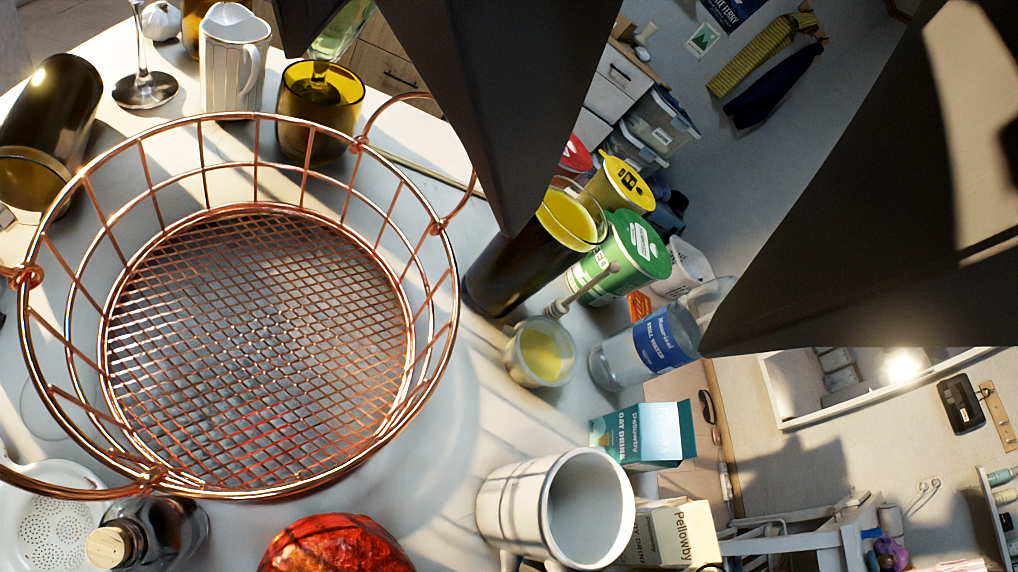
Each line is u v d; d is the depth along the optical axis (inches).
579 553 8.02
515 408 12.21
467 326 12.79
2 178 3.73
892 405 42.55
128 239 6.83
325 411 8.57
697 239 92.86
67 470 3.64
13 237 4.41
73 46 24.38
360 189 12.86
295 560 4.87
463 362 11.95
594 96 64.39
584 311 17.11
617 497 8.79
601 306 17.52
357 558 5.51
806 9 55.65
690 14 61.86
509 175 2.31
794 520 47.15
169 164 8.39
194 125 9.45
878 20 53.21
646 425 11.46
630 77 60.65
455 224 14.96
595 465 9.16
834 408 47.97
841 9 53.81
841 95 62.58
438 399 10.75
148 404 5.80
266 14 41.03
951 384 33.63
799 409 53.36
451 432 10.43
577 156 15.84
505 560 8.39
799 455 53.63
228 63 8.51
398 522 8.16
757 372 67.22
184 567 4.67
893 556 22.27
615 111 67.10
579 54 2.16
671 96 73.08
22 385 3.78
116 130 7.38
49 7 21.87
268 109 11.81
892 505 30.63
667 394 64.96
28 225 4.79
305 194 11.28
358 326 10.35
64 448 4.04
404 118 16.51
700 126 86.37
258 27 9.38
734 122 82.12
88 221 6.11
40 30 20.67
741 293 2.38
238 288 8.53
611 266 12.53
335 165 12.66
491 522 8.52
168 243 7.61
